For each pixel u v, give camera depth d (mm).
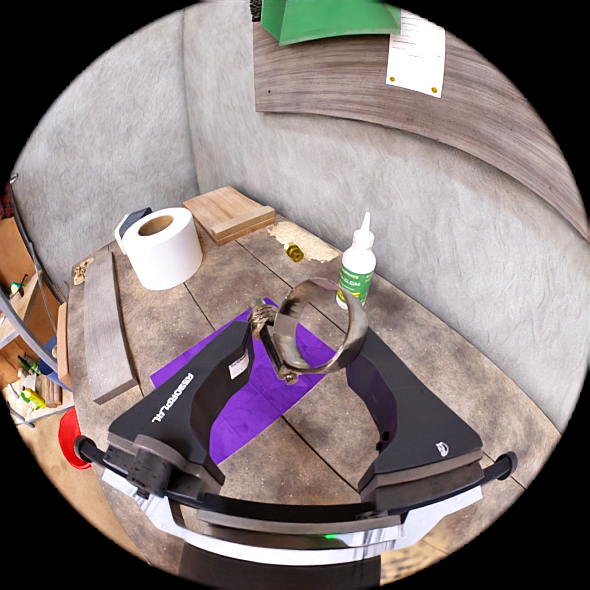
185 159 936
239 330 117
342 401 290
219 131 661
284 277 456
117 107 575
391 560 118
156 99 658
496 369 292
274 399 293
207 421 90
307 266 478
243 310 401
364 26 139
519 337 247
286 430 265
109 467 51
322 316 390
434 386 292
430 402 73
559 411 164
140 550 105
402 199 339
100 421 243
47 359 635
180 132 833
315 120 378
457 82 140
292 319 125
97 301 387
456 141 196
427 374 307
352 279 347
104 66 365
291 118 418
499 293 262
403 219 356
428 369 312
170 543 133
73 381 279
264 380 313
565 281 150
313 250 511
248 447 248
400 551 127
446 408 69
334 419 273
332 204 469
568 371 154
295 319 126
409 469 52
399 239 383
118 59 384
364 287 357
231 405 286
